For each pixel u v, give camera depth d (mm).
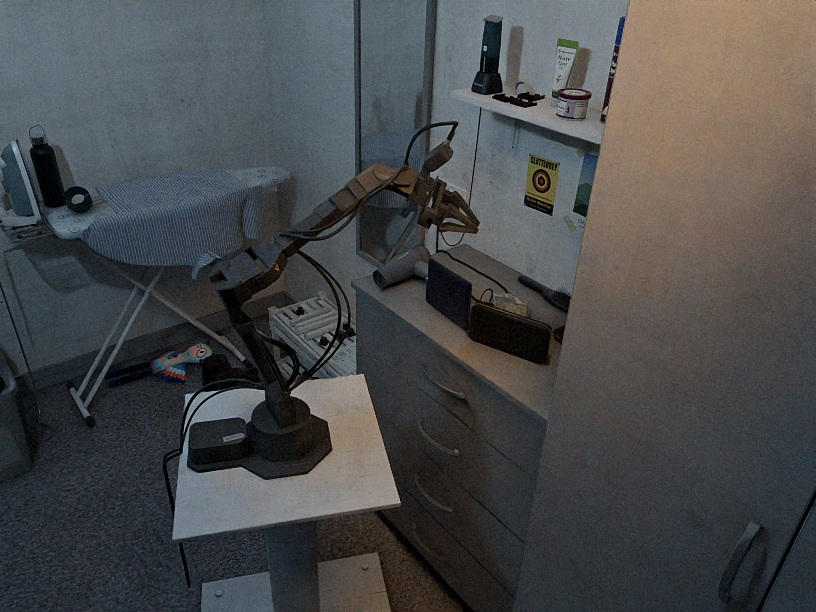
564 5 1558
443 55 1928
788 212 736
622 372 992
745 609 948
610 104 871
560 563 1256
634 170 872
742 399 849
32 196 2207
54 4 2236
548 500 1227
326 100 2504
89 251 2404
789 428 812
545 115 1519
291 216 3042
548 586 1310
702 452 923
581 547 1193
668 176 836
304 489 1312
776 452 835
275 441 1336
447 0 1851
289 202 3014
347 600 1950
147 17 2425
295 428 1344
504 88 1743
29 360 2700
